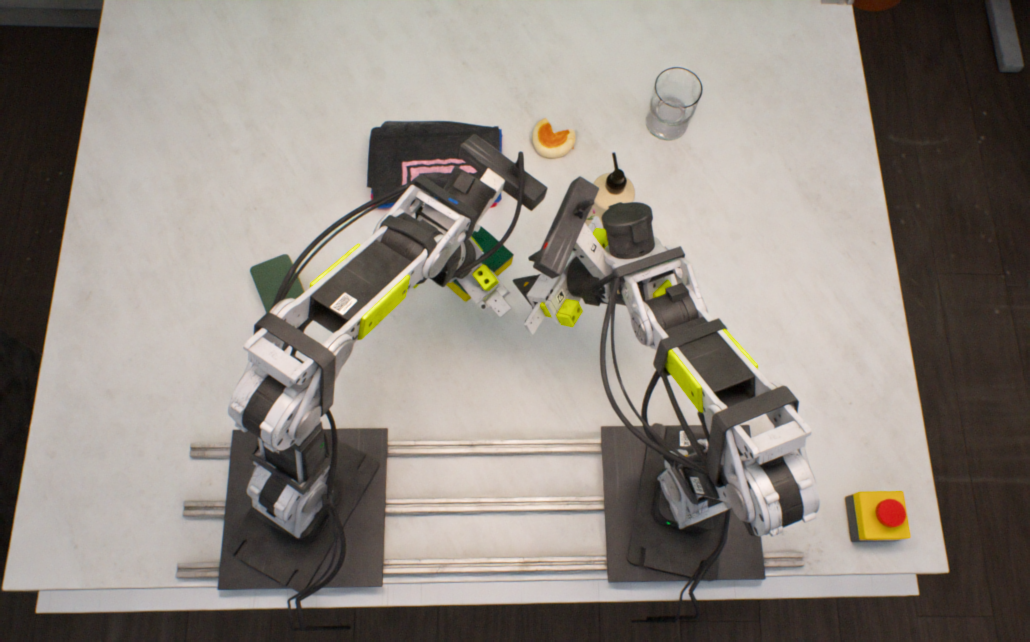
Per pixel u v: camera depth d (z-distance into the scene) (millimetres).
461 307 1367
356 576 1201
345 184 1428
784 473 862
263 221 1399
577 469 1291
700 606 1958
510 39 1537
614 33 1552
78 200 1396
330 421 1084
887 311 1399
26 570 1208
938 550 1277
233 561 1199
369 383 1319
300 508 1070
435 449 1270
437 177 1376
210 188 1414
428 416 1307
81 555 1218
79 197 1398
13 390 1610
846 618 1964
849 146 1498
